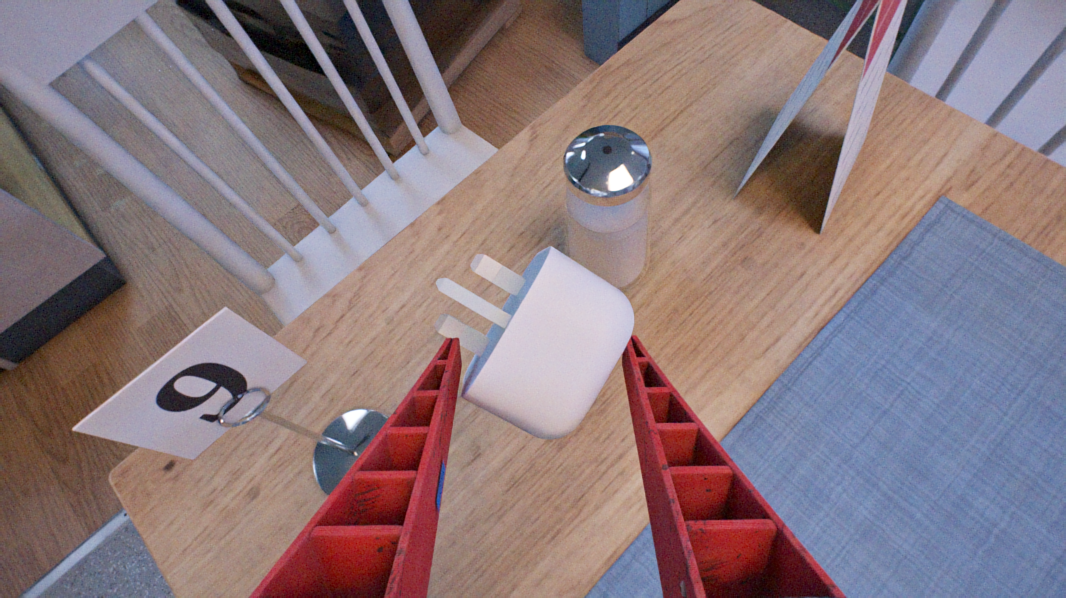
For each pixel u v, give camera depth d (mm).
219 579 390
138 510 415
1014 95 633
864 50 1476
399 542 108
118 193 1523
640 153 342
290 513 404
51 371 1318
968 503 363
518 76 1556
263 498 410
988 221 444
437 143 898
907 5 1525
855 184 469
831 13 1540
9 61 494
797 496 373
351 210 861
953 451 377
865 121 431
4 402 1297
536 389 153
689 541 108
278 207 1451
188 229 685
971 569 348
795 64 527
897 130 486
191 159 655
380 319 460
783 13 1557
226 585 388
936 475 372
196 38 1753
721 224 465
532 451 405
